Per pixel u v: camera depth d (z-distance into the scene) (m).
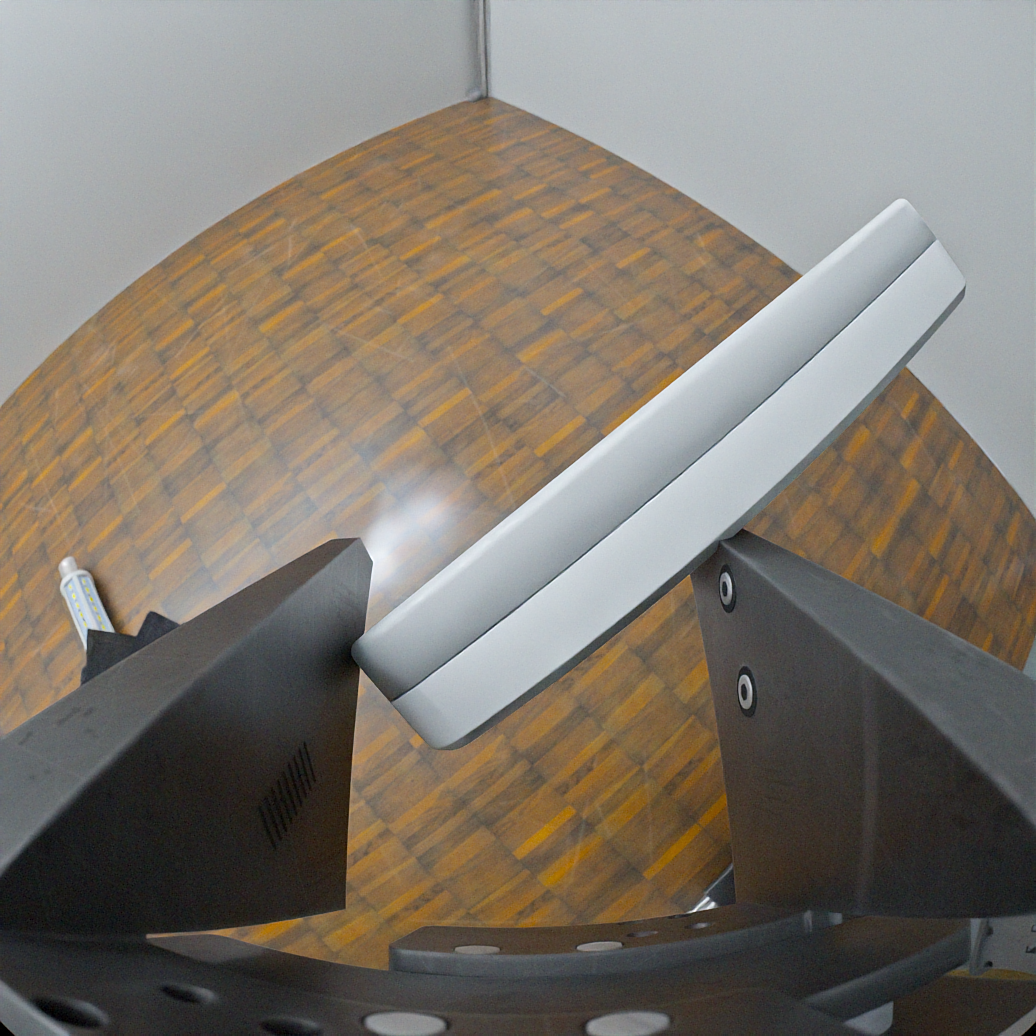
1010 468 0.435
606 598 0.088
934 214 0.351
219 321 0.513
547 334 0.498
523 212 0.573
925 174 0.330
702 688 0.375
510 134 0.652
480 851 0.329
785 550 0.080
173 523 0.422
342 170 0.622
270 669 0.064
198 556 0.411
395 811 0.340
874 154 0.361
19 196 0.331
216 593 0.399
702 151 0.527
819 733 0.051
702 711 0.368
